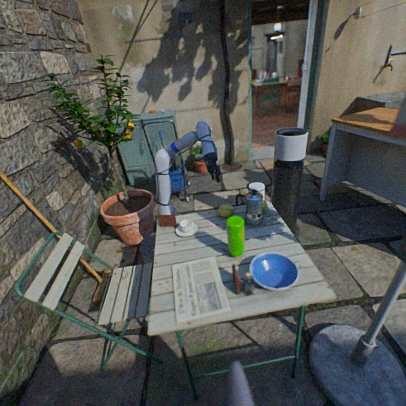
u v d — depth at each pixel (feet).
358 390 3.714
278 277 3.105
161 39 9.390
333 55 10.129
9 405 4.071
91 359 4.737
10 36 5.198
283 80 19.918
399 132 2.007
